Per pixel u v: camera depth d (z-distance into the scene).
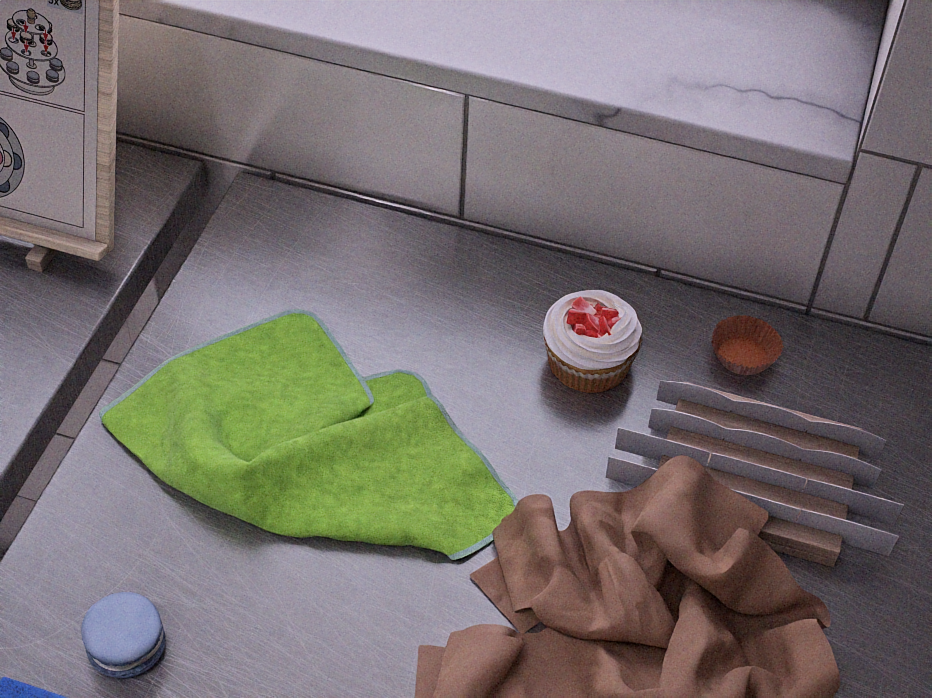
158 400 0.981
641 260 1.078
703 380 1.014
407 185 1.097
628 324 0.977
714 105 0.984
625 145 1.003
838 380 1.018
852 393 1.011
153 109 1.122
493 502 0.942
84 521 0.926
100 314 1.035
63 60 0.988
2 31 0.991
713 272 1.064
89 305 1.040
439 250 1.085
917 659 0.882
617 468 0.936
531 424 0.986
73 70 0.990
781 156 0.968
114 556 0.910
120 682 0.856
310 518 0.918
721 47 1.024
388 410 0.969
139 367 1.006
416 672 0.867
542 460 0.967
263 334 1.025
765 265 1.043
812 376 1.020
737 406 0.968
